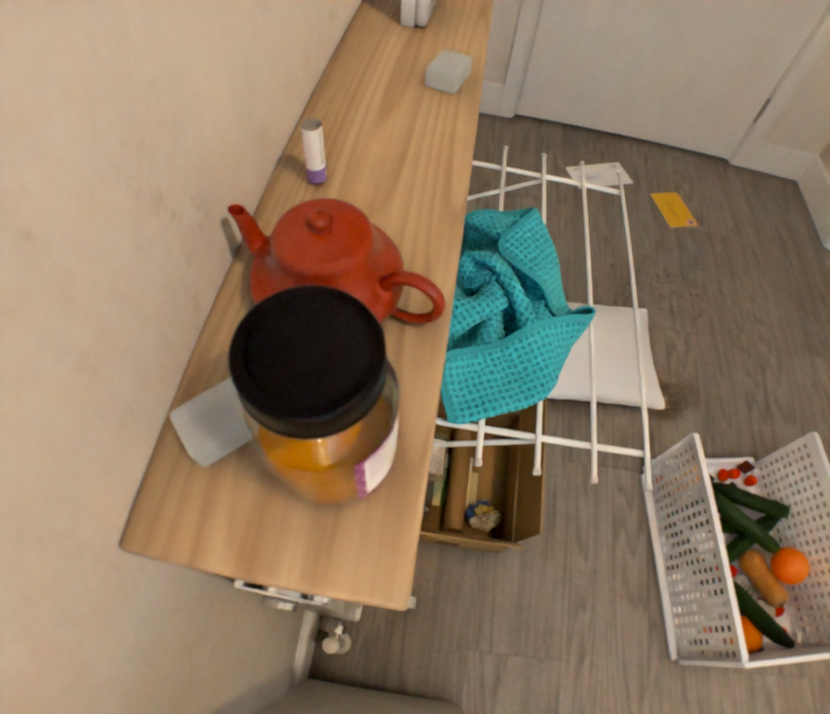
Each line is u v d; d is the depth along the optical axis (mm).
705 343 1381
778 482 1084
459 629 977
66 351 184
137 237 220
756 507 1060
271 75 337
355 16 515
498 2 1496
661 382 1305
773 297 1495
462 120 427
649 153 1808
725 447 1221
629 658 963
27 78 139
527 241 514
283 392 170
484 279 502
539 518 870
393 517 256
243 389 169
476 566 1045
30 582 175
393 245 312
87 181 179
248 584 487
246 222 294
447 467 1144
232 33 267
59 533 191
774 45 1440
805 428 1265
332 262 264
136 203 214
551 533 1089
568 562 1059
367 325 186
